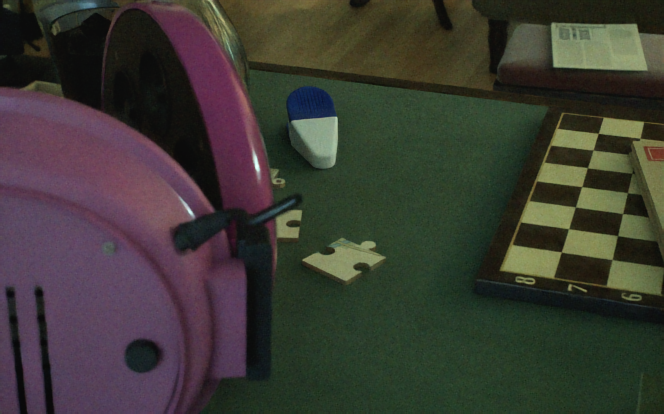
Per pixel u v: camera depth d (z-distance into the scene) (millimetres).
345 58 3260
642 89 2388
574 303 778
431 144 1028
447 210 914
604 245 832
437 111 1095
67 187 500
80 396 550
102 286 522
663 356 731
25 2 3114
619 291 776
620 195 902
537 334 756
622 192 907
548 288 781
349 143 1032
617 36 2579
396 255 852
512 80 2464
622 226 857
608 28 2628
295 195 509
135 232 515
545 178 932
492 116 1082
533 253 823
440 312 781
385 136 1045
